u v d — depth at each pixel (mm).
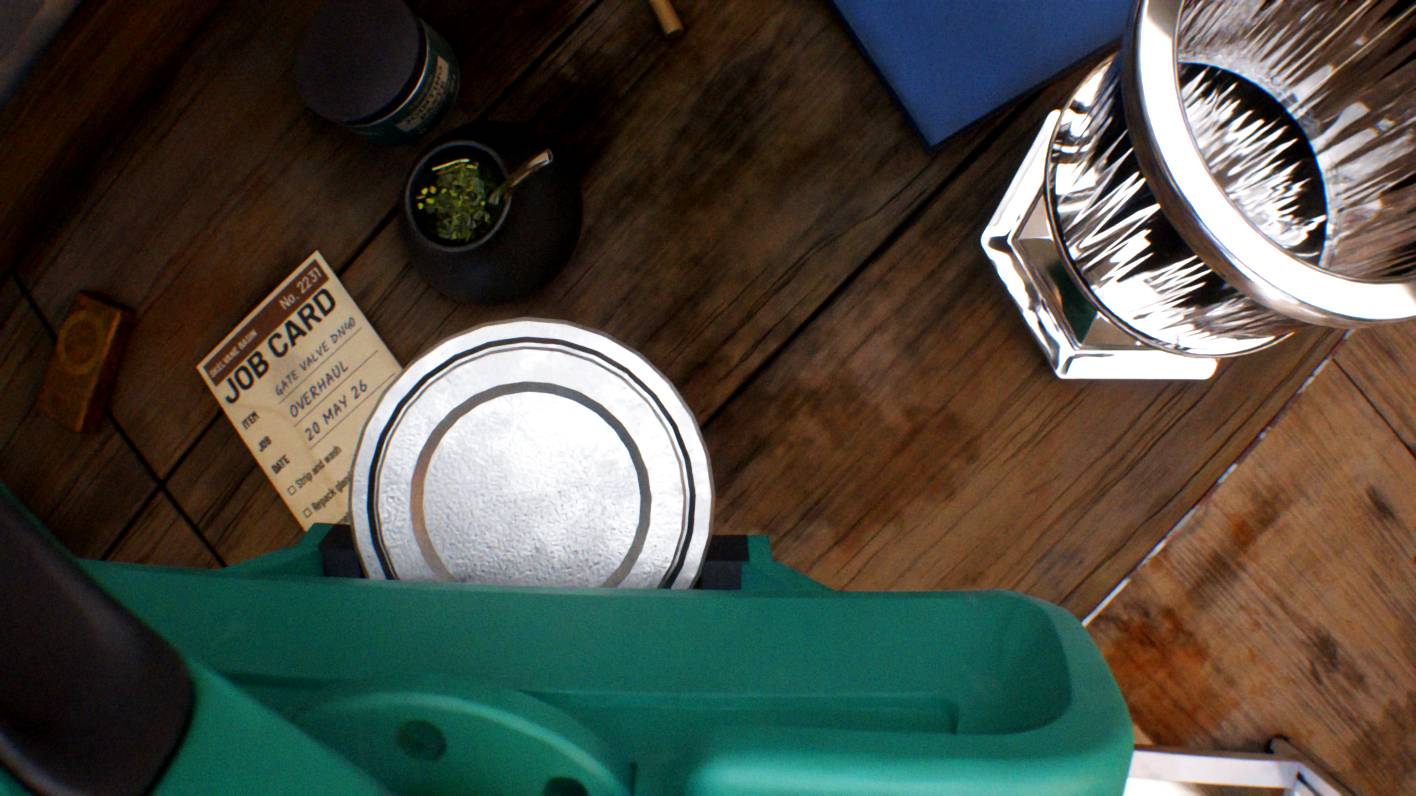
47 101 567
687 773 129
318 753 88
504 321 224
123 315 623
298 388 618
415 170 520
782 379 583
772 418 583
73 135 610
